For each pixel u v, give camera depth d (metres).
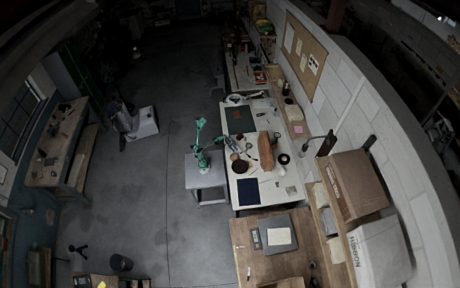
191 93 4.023
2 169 1.394
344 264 1.022
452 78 1.878
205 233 2.537
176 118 3.638
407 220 0.700
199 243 2.459
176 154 3.207
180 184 2.921
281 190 2.048
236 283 2.183
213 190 2.884
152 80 4.313
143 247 2.372
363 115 0.993
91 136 3.100
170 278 2.173
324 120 1.459
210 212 2.702
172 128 3.505
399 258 0.605
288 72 2.054
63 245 2.205
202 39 5.428
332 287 0.948
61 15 0.425
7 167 1.499
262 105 2.714
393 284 0.548
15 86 0.263
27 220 1.719
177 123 3.570
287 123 1.780
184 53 4.965
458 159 3.226
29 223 1.745
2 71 0.236
